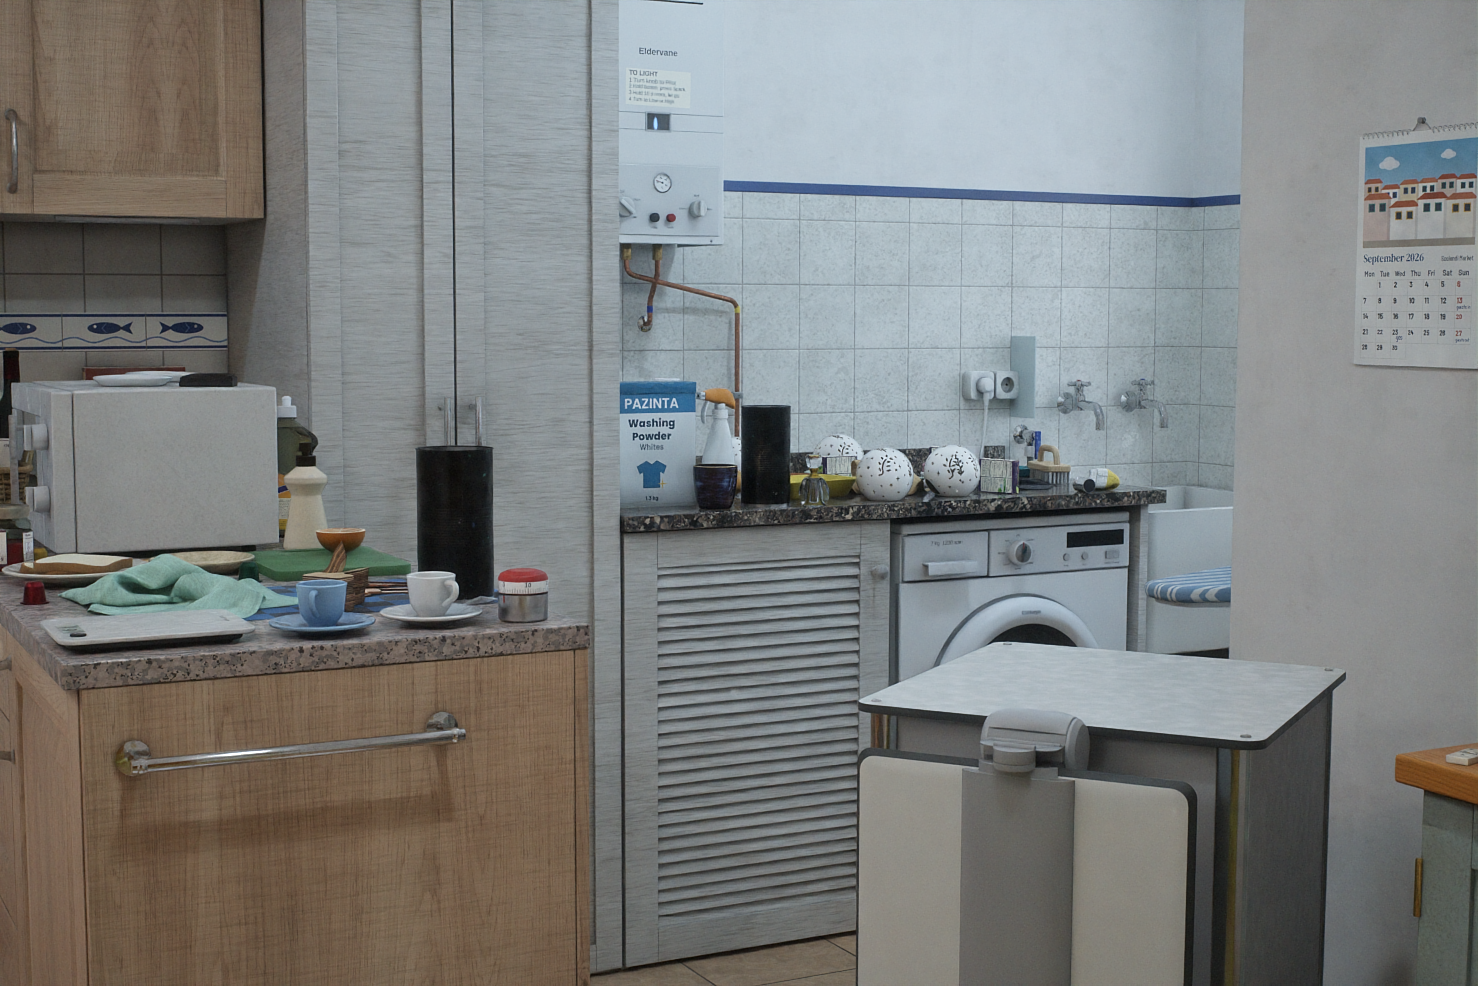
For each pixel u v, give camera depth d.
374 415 3.580
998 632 4.227
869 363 4.756
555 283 3.719
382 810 2.331
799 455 4.668
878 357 4.766
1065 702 2.130
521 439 3.714
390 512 3.609
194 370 4.019
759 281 4.601
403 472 3.614
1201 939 1.989
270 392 3.120
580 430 3.767
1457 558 2.481
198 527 3.086
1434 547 2.513
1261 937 2.063
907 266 4.782
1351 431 2.633
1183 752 1.982
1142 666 2.346
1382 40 2.553
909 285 4.789
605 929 3.872
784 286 4.633
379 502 3.598
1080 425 5.060
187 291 3.999
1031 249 4.945
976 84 4.834
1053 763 1.962
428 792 2.356
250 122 3.702
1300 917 2.241
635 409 3.948
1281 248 2.735
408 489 3.621
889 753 2.023
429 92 3.568
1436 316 2.488
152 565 2.592
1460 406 2.466
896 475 4.088
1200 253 5.148
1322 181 2.660
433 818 2.361
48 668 2.235
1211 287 5.116
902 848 2.021
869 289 4.739
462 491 2.564
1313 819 2.281
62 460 2.984
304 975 2.304
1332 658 2.681
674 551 3.872
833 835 4.099
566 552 3.775
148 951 2.218
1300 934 2.246
